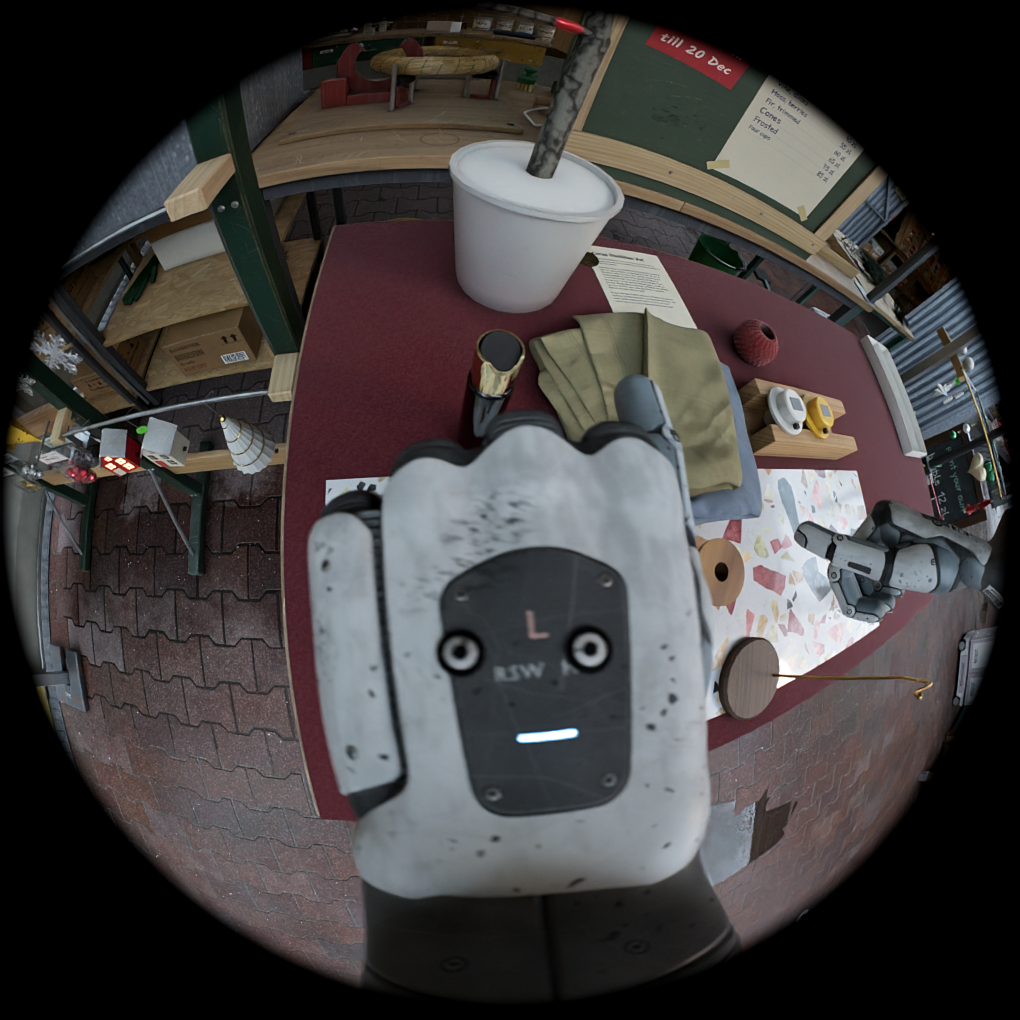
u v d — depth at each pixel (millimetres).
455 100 532
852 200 393
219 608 921
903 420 519
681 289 454
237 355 951
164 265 687
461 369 352
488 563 63
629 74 288
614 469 72
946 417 1587
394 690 56
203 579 930
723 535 362
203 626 894
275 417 1096
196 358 889
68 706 611
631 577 61
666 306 434
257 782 800
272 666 918
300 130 427
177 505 959
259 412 1089
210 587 930
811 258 664
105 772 591
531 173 250
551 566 61
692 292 458
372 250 374
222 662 882
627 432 79
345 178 480
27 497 566
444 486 71
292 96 468
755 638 330
